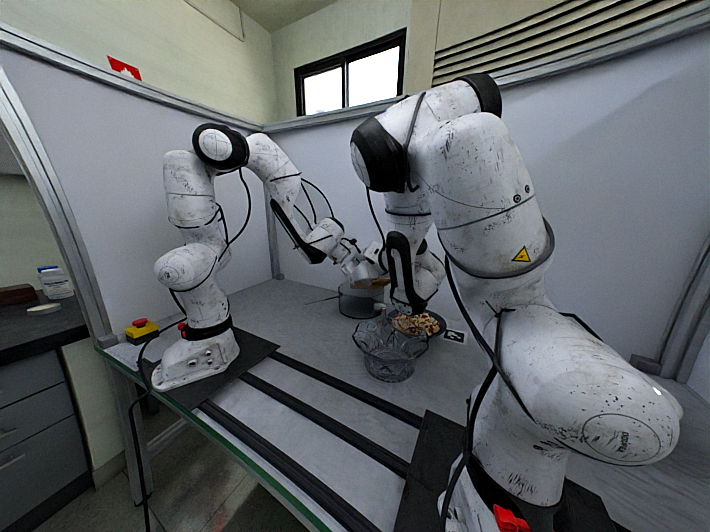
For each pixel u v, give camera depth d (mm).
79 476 1174
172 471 1226
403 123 305
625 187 764
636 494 508
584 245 832
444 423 574
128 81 912
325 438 563
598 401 211
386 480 487
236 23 2045
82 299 871
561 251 862
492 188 243
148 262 1030
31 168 768
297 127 1278
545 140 820
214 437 630
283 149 1376
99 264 916
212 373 722
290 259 1551
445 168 258
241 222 1372
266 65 2301
